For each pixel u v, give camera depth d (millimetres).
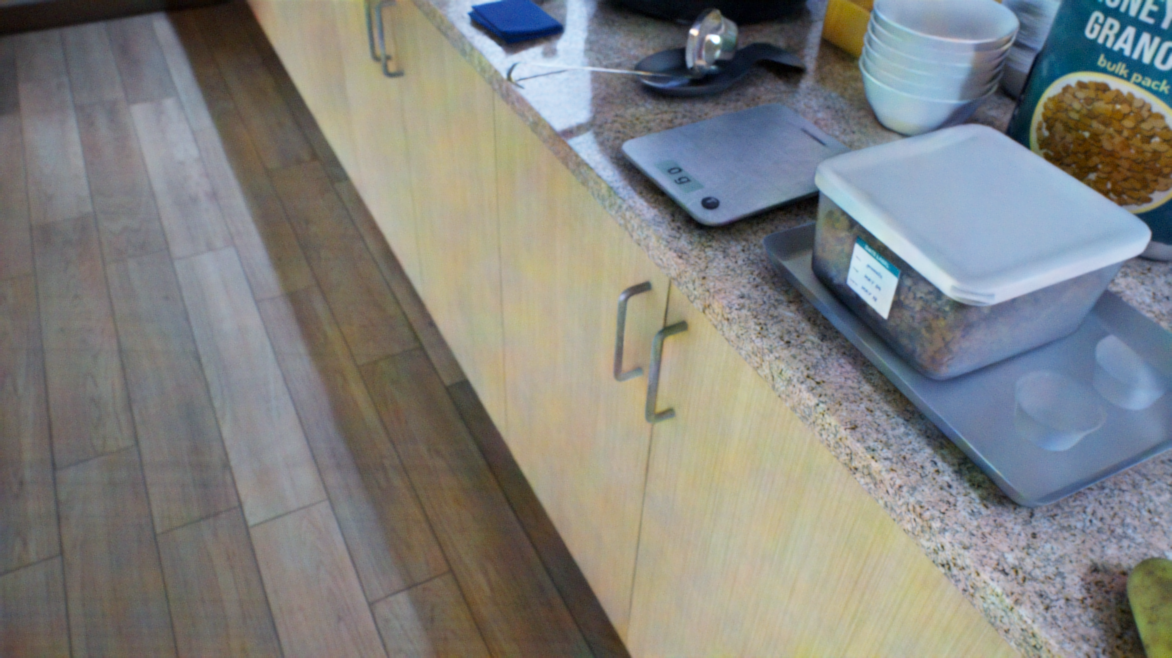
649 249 861
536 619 1535
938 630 669
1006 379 705
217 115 2822
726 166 904
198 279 2202
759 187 877
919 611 683
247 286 2187
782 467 804
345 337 2060
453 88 1346
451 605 1550
